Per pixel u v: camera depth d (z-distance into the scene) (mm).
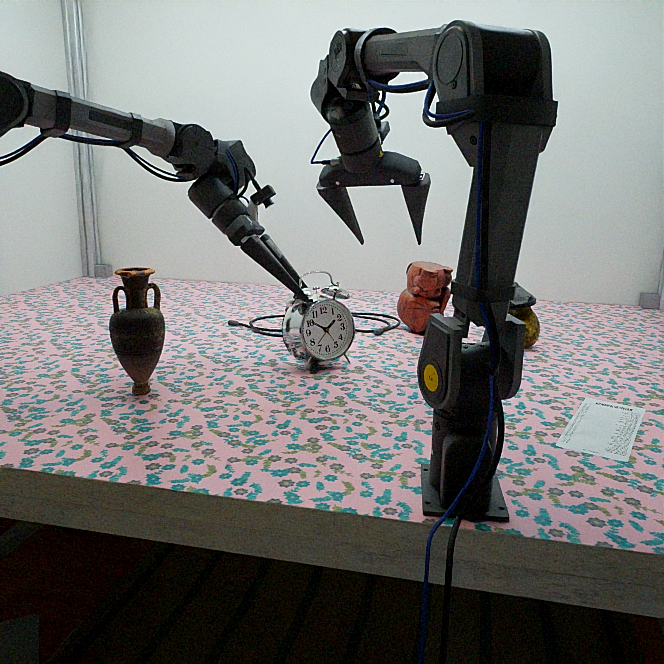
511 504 601
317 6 1595
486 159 493
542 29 1495
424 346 595
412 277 1229
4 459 675
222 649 1510
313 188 1706
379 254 1708
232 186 996
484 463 564
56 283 1757
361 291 1720
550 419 818
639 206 1538
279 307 1489
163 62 1717
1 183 1533
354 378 971
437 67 540
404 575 594
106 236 1878
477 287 538
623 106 1495
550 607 1673
